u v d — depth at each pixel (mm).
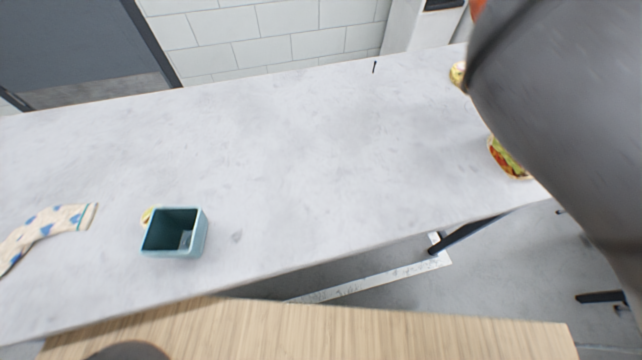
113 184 573
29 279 468
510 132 180
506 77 168
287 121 676
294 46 1761
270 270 478
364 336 489
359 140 644
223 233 515
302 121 677
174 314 507
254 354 473
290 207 546
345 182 579
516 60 162
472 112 697
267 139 644
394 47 1677
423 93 736
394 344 482
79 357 469
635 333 1152
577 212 168
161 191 565
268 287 1244
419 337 488
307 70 788
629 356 1107
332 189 570
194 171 593
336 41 1811
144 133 652
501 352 477
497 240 1373
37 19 1284
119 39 1452
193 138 644
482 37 180
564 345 483
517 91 165
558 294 1235
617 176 136
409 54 834
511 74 166
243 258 490
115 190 565
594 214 155
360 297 1223
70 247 499
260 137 647
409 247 1350
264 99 720
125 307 445
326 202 553
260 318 504
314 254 494
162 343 481
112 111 692
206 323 499
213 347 478
